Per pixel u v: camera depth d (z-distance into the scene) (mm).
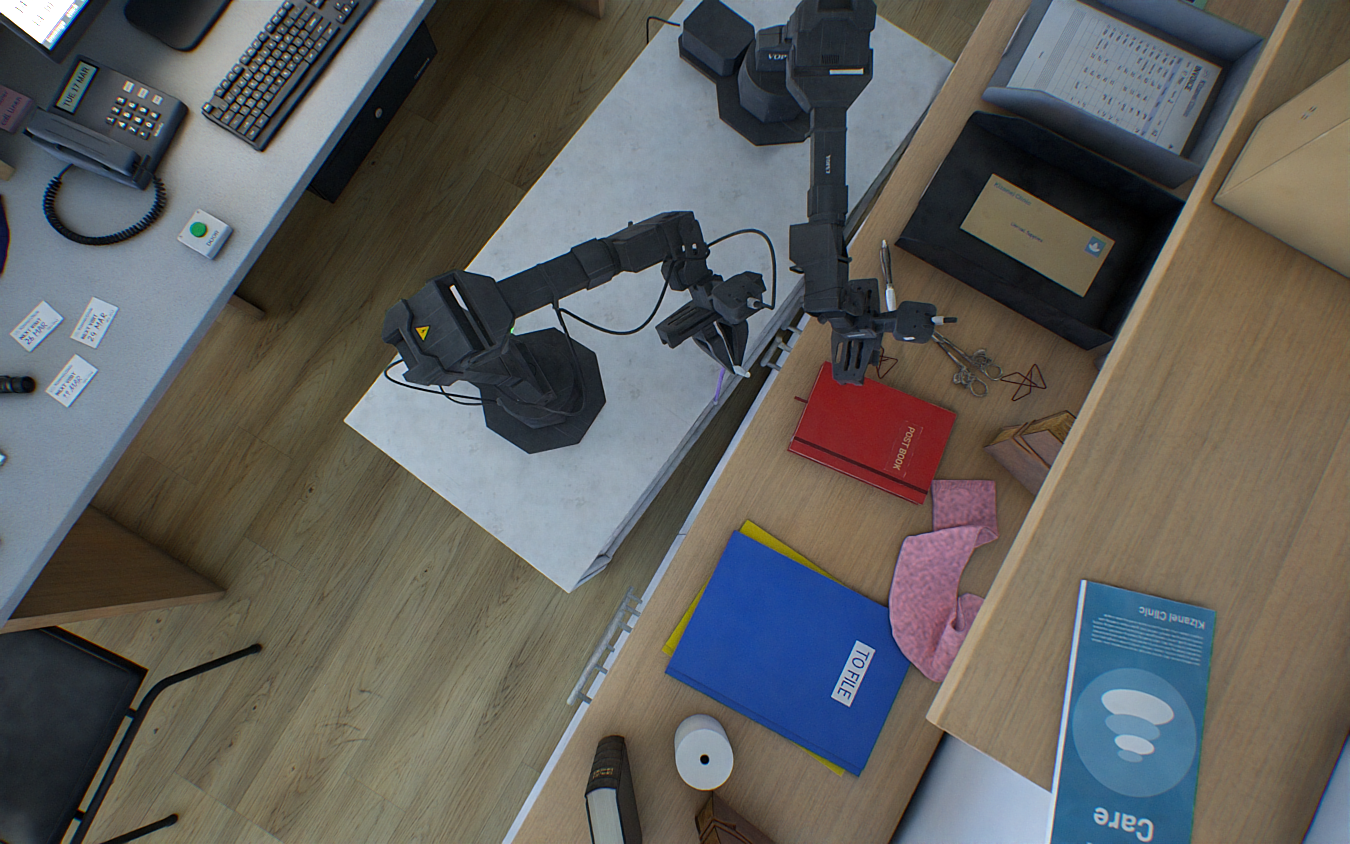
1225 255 579
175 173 1327
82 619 1461
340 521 1966
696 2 1274
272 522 1967
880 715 1013
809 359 1102
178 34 1356
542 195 1222
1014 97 1128
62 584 1496
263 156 1331
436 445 1160
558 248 1208
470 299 741
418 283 2066
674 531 1956
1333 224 541
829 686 1019
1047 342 1103
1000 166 1138
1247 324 570
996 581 559
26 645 1485
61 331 1284
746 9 1271
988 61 1173
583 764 1017
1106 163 1078
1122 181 1092
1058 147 1100
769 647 1027
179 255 1303
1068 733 520
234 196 1319
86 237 1294
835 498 1070
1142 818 511
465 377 853
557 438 1151
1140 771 516
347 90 1349
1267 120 581
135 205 1318
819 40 842
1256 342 568
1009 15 1185
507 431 1153
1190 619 531
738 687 1020
